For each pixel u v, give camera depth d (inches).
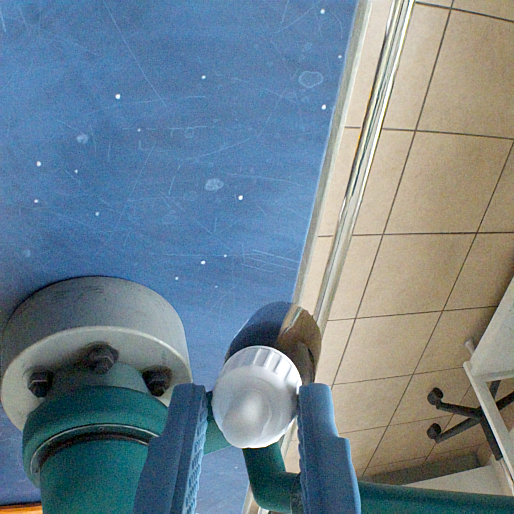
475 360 77.03
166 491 6.43
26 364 15.78
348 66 15.74
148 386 17.07
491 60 48.60
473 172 58.02
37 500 24.69
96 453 14.47
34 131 13.01
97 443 14.65
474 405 93.35
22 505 24.45
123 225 15.66
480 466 105.55
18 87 12.09
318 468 6.82
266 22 12.50
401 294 69.12
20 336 15.84
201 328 19.24
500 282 72.00
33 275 16.06
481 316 76.18
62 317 15.60
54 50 11.73
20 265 15.69
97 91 12.74
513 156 57.48
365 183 18.80
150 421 15.33
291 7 12.34
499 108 52.71
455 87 50.15
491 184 59.73
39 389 15.85
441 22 45.07
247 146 14.83
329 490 6.45
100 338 15.76
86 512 13.75
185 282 17.67
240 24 12.40
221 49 12.75
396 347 76.40
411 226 61.64
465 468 104.92
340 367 76.56
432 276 68.12
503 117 53.59
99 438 14.79
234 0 11.95
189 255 16.97
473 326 77.34
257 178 15.62
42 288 16.47
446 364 82.30
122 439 15.00
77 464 14.29
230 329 19.59
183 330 18.62
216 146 14.62
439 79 49.25
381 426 90.26
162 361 17.00
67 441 14.98
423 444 98.49
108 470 14.28
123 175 14.56
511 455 69.70
